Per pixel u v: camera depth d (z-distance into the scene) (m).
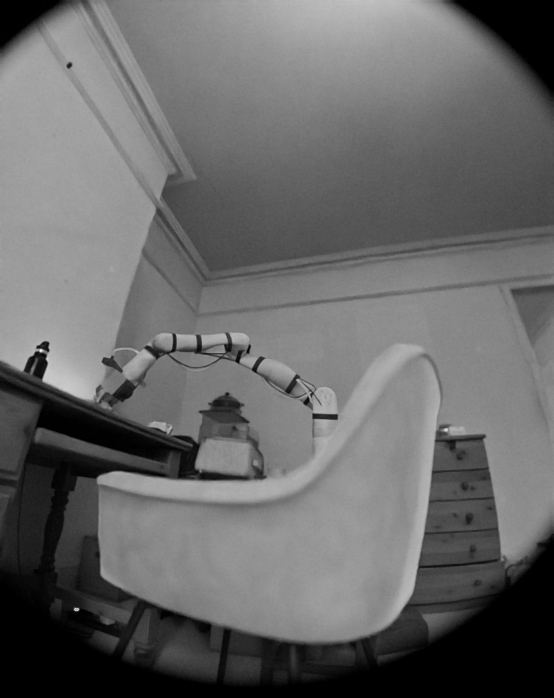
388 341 2.717
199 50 1.730
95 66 1.642
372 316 2.878
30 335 1.196
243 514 0.391
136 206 1.972
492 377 2.319
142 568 0.450
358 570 0.342
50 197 1.338
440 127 2.025
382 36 1.599
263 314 3.231
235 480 1.803
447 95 1.836
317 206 2.699
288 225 2.899
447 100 1.863
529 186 2.318
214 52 1.739
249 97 1.967
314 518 0.361
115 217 1.768
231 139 2.226
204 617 0.377
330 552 0.346
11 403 0.554
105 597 1.456
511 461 2.000
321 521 0.359
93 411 0.744
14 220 1.160
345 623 0.323
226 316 3.353
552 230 2.645
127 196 1.890
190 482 0.469
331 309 3.036
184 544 0.419
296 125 2.113
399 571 0.385
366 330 2.826
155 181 2.213
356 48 1.672
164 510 0.452
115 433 0.929
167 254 2.996
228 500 0.399
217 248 3.209
